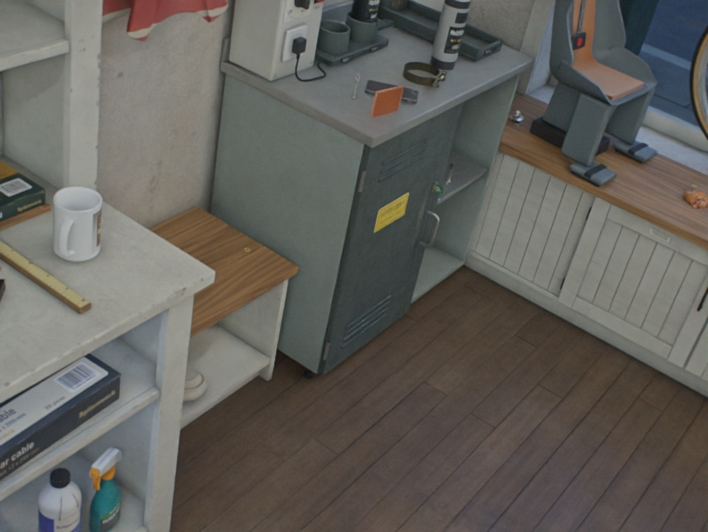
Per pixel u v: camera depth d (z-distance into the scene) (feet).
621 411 10.016
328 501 8.320
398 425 9.240
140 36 6.872
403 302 10.135
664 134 11.461
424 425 9.307
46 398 6.006
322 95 8.244
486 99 10.288
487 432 9.389
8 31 5.662
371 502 8.401
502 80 9.418
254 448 8.670
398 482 8.650
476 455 9.104
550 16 11.113
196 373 8.592
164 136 8.313
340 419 9.161
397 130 8.058
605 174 10.067
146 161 8.272
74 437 6.066
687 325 10.069
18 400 5.950
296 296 9.067
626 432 9.763
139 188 8.365
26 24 5.784
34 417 5.862
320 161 8.253
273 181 8.669
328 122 8.003
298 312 9.135
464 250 11.218
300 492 8.345
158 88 7.962
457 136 10.678
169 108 8.194
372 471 8.698
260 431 8.844
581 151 10.098
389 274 9.464
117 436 7.406
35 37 5.663
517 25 11.410
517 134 10.710
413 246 9.633
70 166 6.185
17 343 5.323
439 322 10.685
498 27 11.563
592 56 10.651
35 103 6.404
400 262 9.551
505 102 10.169
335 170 8.193
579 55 10.522
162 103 8.090
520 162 10.561
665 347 10.319
